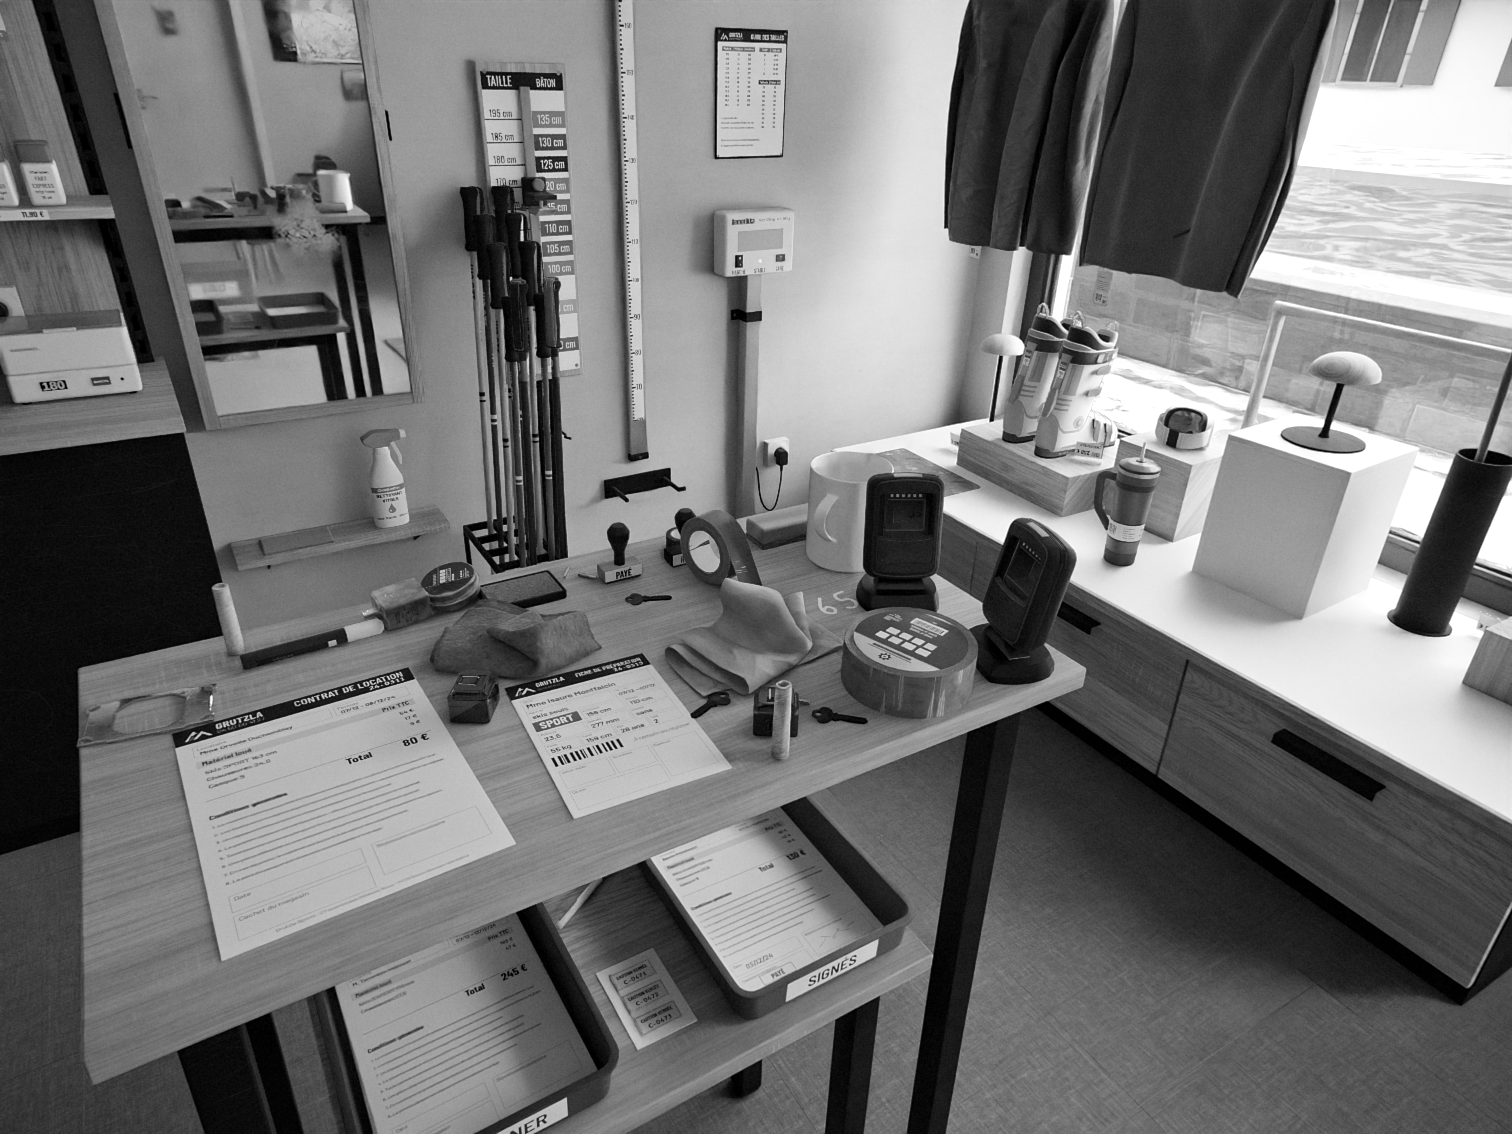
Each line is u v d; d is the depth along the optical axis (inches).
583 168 99.44
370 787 33.37
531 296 92.25
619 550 46.10
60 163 77.16
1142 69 87.22
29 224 77.70
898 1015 71.86
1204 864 86.31
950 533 108.72
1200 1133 65.00
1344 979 76.19
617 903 49.66
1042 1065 68.78
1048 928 79.41
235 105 80.65
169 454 75.44
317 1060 67.75
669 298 110.19
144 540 77.02
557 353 88.20
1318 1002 74.26
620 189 101.84
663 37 98.34
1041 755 98.92
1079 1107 66.20
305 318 89.56
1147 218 90.96
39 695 77.83
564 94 94.98
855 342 126.37
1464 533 82.88
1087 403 107.60
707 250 110.21
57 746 80.08
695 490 122.84
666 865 51.60
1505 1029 73.00
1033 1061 69.02
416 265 94.99
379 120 85.96
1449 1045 71.60
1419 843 72.22
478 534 109.92
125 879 29.68
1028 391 111.11
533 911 47.14
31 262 78.69
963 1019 51.80
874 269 123.21
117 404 75.84
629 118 98.92
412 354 95.36
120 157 80.35
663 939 47.75
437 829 31.68
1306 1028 72.25
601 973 45.89
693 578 47.19
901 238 123.42
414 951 28.56
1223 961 77.19
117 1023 25.47
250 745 35.20
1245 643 85.06
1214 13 81.70
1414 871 73.01
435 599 43.16
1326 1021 72.85
